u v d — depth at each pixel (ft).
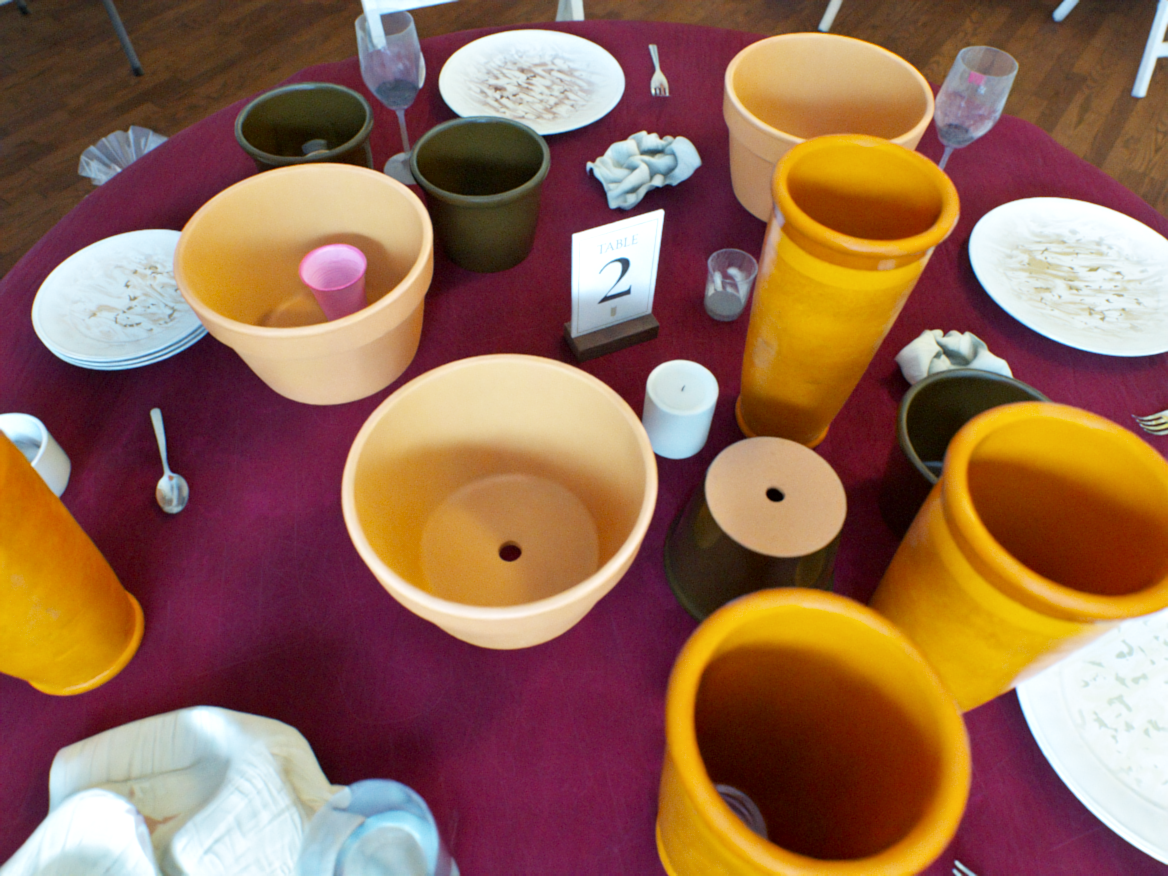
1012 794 2.147
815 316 2.168
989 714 2.268
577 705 2.258
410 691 2.271
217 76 8.436
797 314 2.198
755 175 3.290
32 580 1.815
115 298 3.032
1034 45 9.142
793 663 1.579
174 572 2.466
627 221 2.629
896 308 2.182
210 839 1.852
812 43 3.457
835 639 1.450
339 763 2.156
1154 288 3.236
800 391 2.439
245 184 2.793
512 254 3.191
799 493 2.188
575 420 2.424
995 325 3.142
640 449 2.191
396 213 2.867
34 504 1.782
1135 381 2.991
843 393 2.481
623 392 2.910
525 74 4.044
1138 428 2.865
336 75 3.985
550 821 2.085
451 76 3.945
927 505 1.707
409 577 2.269
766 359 2.423
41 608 1.881
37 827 2.049
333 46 8.818
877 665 1.419
